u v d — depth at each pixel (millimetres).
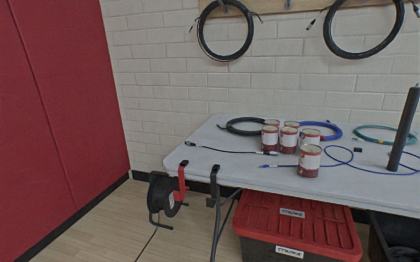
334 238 1091
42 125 1341
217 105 1631
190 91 1663
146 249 1435
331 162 923
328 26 1182
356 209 1547
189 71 1609
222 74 1537
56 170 1449
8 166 1199
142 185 2097
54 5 1347
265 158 977
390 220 1275
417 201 690
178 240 1493
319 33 1263
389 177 810
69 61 1465
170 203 1572
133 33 1650
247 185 848
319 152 780
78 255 1412
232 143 1133
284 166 905
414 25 1120
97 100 1708
